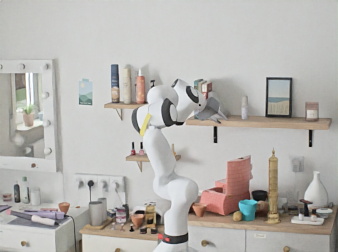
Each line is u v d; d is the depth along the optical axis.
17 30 4.340
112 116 4.205
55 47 4.267
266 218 3.579
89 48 4.192
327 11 3.698
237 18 3.869
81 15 4.179
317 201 3.653
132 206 4.246
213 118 3.694
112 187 4.187
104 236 3.841
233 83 3.930
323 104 3.778
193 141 4.057
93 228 3.877
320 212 3.574
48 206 4.343
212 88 3.974
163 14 4.008
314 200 3.657
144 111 3.129
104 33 4.146
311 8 3.724
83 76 4.231
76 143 4.312
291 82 3.802
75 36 4.211
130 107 3.995
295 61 3.796
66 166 4.358
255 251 3.557
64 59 4.258
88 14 4.163
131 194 4.237
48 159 4.344
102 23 4.141
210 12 3.915
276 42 3.816
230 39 3.899
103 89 4.199
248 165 3.724
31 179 4.458
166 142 3.120
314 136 3.819
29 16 4.297
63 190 4.360
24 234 3.946
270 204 3.585
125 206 4.029
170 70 4.042
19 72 4.325
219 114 3.645
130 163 4.209
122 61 4.133
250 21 3.847
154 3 4.016
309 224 3.502
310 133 3.817
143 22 4.055
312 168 3.848
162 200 4.075
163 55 4.043
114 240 3.824
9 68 4.346
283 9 3.776
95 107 4.234
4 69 4.359
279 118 3.802
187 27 3.972
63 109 4.308
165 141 3.115
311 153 3.838
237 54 3.898
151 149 3.094
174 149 4.103
